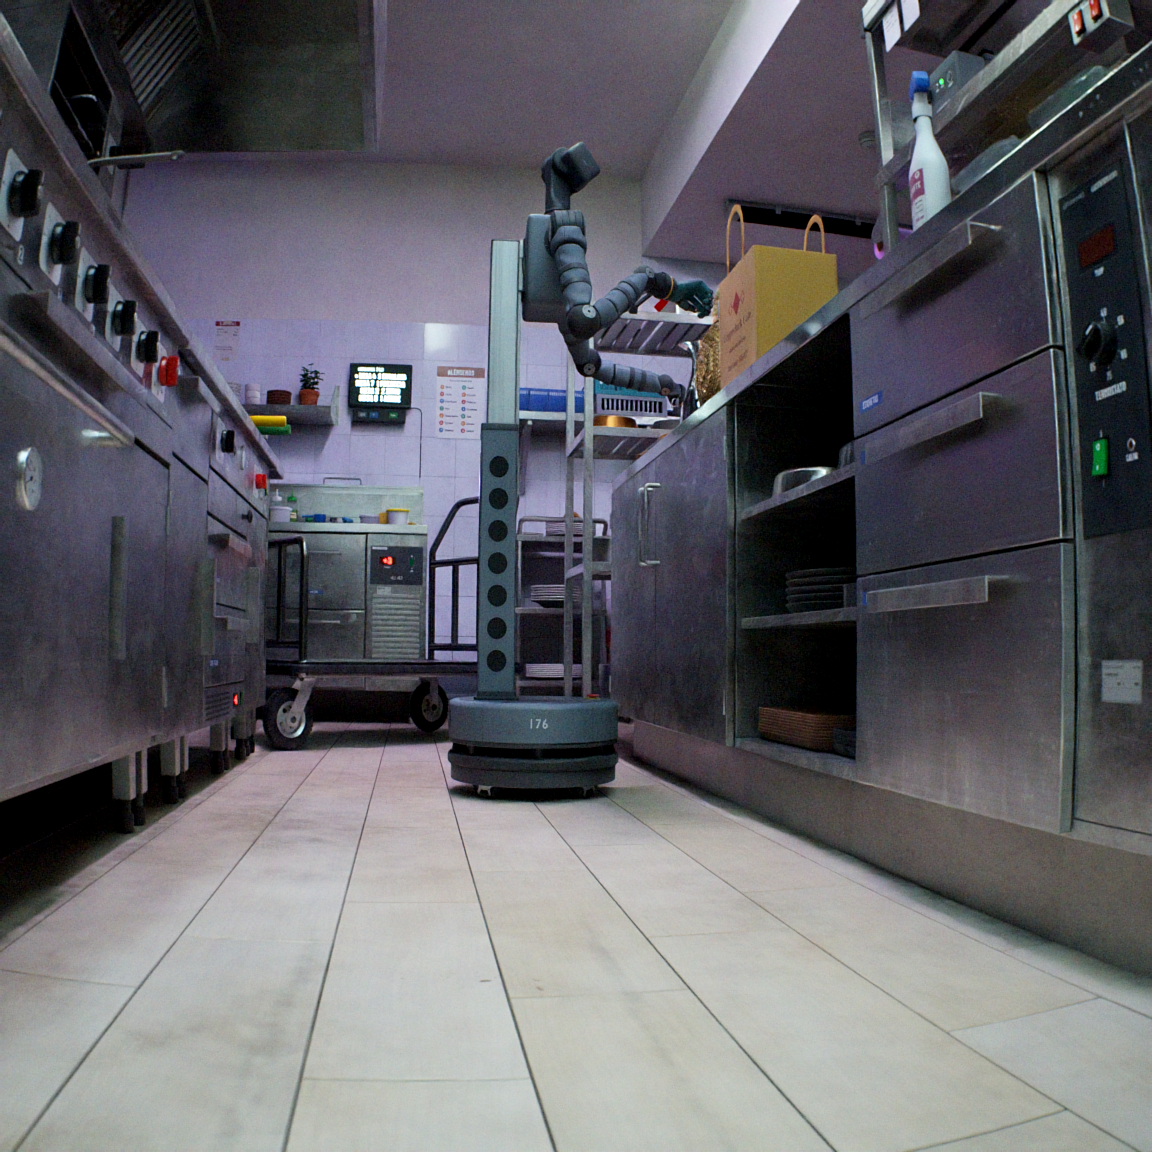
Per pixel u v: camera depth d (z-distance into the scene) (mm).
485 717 2454
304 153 5572
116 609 1463
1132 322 932
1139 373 925
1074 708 1038
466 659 5673
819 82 3940
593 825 2123
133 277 1518
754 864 1711
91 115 2235
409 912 1364
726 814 2267
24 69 900
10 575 1023
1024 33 1547
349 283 5675
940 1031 882
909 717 1399
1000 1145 631
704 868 1686
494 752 2487
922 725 1359
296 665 3453
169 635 1920
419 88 4919
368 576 4880
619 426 3698
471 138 5487
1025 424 1116
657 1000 1018
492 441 2608
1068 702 1037
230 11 3310
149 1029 841
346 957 1137
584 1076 817
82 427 1273
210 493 2314
